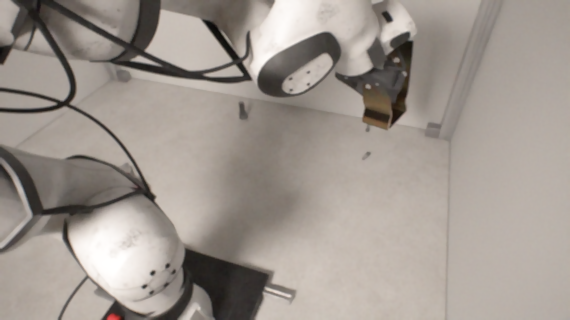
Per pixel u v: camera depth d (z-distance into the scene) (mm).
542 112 456
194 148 1116
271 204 940
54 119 1246
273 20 383
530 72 530
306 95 1227
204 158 1080
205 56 1255
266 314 722
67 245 414
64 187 400
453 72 1001
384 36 460
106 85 1418
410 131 1156
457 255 725
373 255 819
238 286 741
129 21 263
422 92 1075
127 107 1297
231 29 438
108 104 1315
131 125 1214
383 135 1144
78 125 1220
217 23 452
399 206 925
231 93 1336
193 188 988
